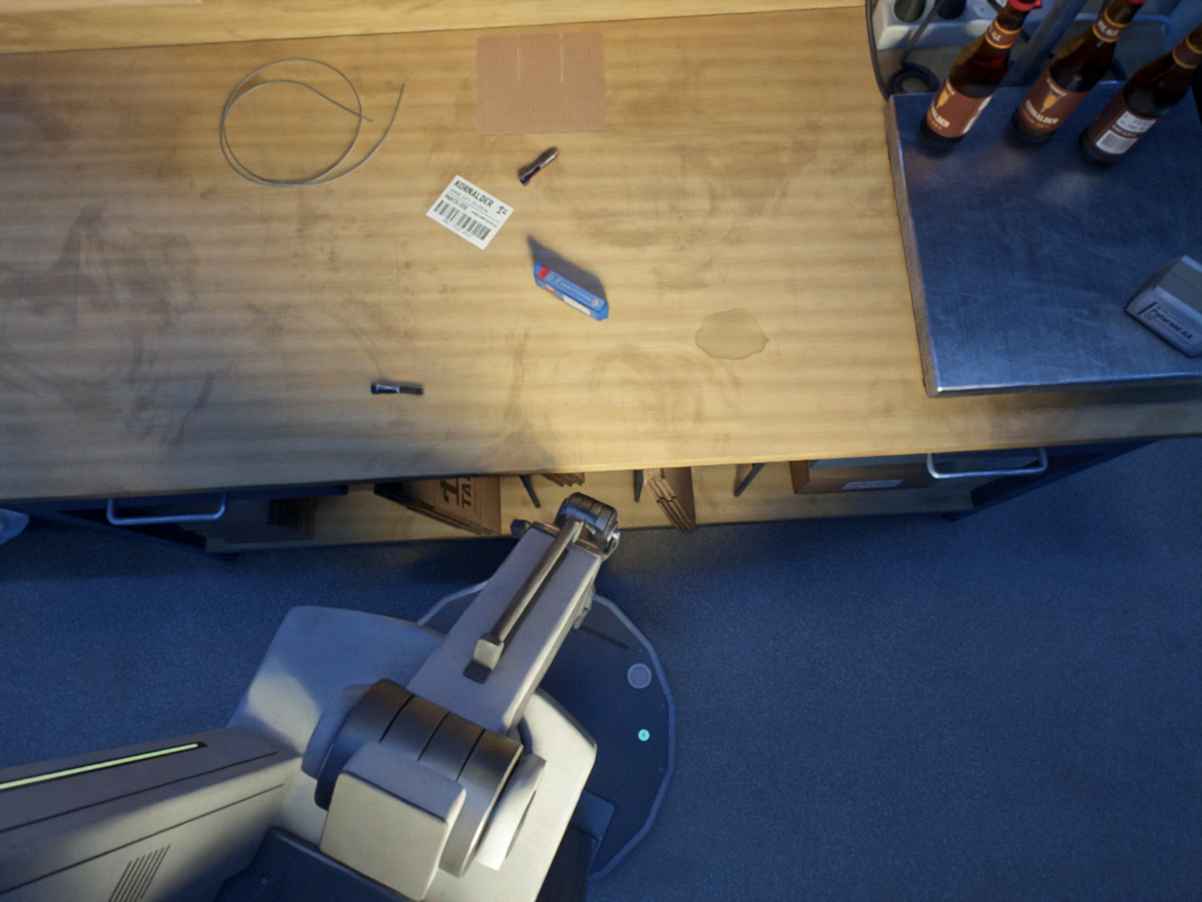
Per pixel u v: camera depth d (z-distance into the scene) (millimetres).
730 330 1124
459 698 715
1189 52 900
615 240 1160
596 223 1167
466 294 1144
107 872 519
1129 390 1095
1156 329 1012
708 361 1114
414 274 1152
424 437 1095
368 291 1147
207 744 715
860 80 1215
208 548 1811
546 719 825
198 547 1781
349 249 1163
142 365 1126
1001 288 1038
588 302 1099
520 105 1212
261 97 1225
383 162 1196
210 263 1161
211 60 1242
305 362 1123
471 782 641
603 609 1675
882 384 1102
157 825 562
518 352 1122
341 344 1129
